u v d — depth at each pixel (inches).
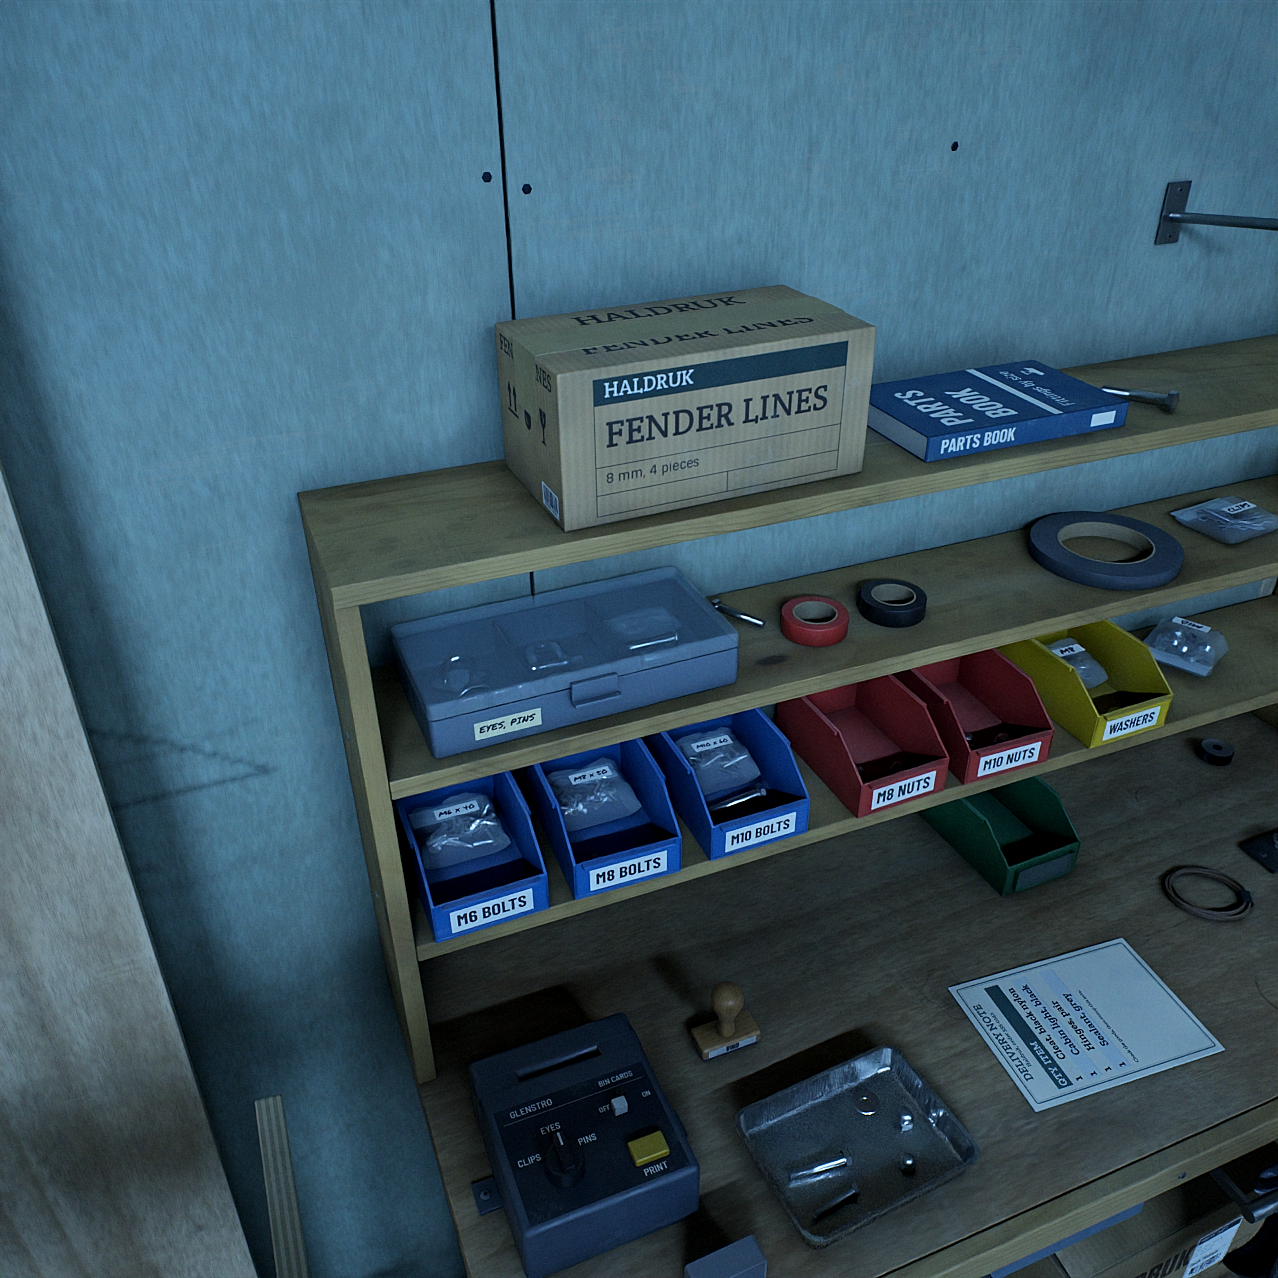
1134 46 38.69
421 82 30.77
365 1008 47.15
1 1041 34.15
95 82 27.98
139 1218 39.11
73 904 33.13
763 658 39.31
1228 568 44.60
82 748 31.24
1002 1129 39.01
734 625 41.24
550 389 30.49
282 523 35.41
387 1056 49.08
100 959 34.24
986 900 48.35
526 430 33.40
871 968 45.20
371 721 32.33
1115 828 52.19
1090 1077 40.66
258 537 35.34
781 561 43.92
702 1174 37.69
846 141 36.37
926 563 45.21
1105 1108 39.67
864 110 36.09
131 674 35.96
